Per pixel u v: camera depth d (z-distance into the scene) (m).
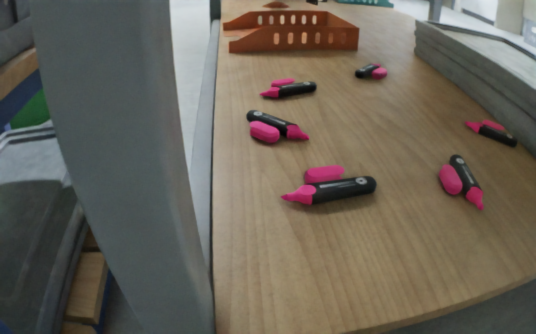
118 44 0.103
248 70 0.709
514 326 0.417
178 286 0.182
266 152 0.453
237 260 0.307
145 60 0.109
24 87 0.248
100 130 0.121
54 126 0.117
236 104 0.570
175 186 0.147
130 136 0.125
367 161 0.440
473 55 0.610
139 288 0.181
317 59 0.783
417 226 0.342
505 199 0.375
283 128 0.477
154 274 0.174
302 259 0.310
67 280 0.375
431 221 0.348
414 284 0.281
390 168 0.428
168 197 0.145
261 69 0.715
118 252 0.161
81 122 0.117
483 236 0.325
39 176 0.514
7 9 0.224
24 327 0.268
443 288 0.274
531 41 2.850
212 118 0.570
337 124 0.520
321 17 1.047
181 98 1.095
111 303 0.474
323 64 0.754
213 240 0.327
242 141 0.474
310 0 1.620
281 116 0.536
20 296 0.317
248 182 0.401
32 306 0.294
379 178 0.411
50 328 0.304
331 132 0.499
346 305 0.267
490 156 0.460
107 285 0.435
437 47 0.745
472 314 0.455
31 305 0.302
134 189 0.139
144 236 0.156
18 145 0.603
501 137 0.489
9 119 0.225
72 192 0.479
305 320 0.256
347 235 0.334
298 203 0.373
